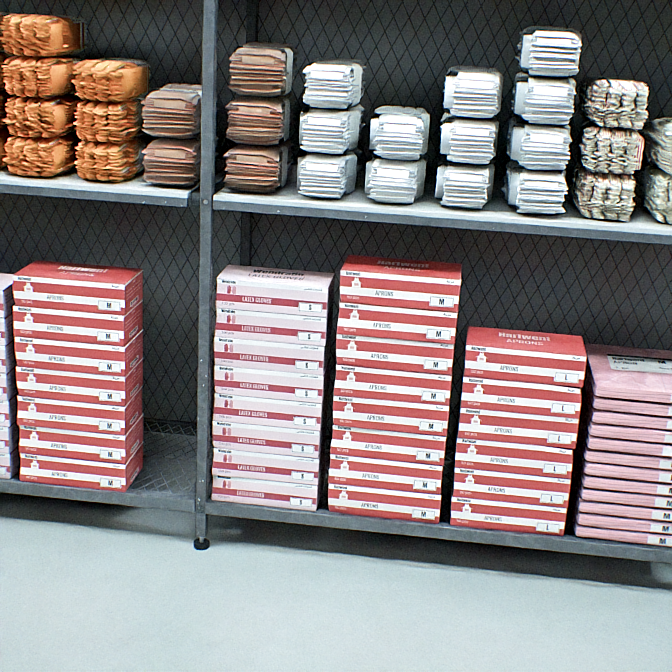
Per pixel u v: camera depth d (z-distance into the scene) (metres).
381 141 2.218
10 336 2.477
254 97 2.318
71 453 2.510
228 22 2.605
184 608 2.293
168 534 2.589
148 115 2.264
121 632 2.198
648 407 2.316
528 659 2.183
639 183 2.403
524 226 2.219
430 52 2.595
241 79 2.221
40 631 2.187
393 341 2.343
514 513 2.423
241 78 2.218
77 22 2.380
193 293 2.847
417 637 2.236
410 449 2.412
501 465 2.392
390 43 2.573
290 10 2.606
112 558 2.471
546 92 2.144
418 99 2.631
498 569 2.515
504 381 2.333
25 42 2.241
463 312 2.744
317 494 2.479
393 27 2.588
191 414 2.950
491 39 2.569
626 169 2.189
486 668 2.147
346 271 2.308
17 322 2.430
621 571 2.536
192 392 2.931
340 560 2.516
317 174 2.251
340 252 2.766
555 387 2.324
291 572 2.454
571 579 2.489
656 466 2.351
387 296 2.314
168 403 2.949
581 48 2.551
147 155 2.296
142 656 2.125
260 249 2.790
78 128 2.321
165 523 2.640
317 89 2.208
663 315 2.713
